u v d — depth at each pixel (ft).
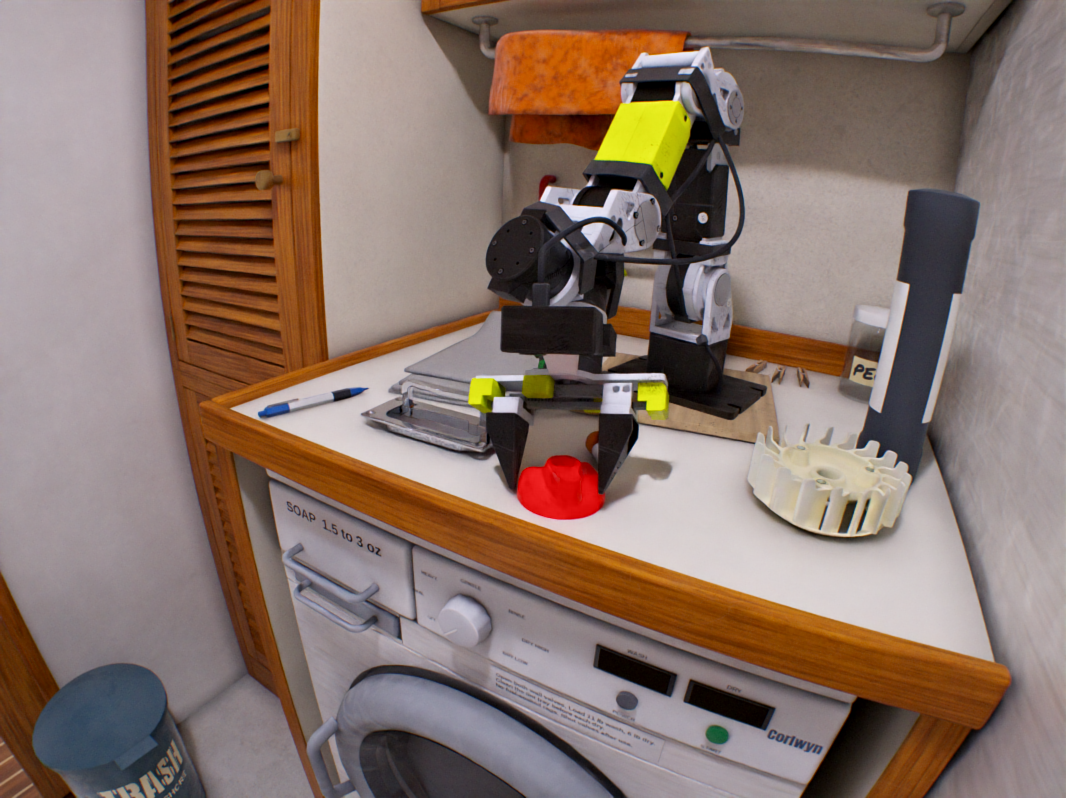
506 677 1.593
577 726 1.509
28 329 2.335
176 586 3.441
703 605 1.062
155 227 2.822
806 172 2.450
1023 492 0.994
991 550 1.095
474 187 3.049
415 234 2.719
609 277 1.530
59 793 2.788
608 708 1.407
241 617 3.757
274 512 1.959
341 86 2.084
